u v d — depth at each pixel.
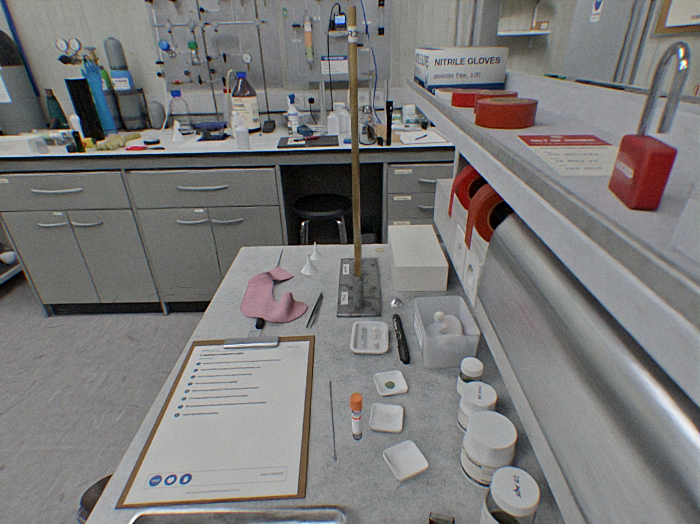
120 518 0.493
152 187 2.068
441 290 0.913
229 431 0.593
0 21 2.416
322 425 0.602
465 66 0.683
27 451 1.653
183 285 2.345
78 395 1.911
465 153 0.421
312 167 2.712
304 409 0.625
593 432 0.225
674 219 0.216
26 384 1.986
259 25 2.222
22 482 1.535
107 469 1.570
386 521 0.479
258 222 2.150
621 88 0.624
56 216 2.153
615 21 2.528
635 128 0.374
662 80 0.220
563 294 0.278
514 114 0.431
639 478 0.190
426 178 2.023
